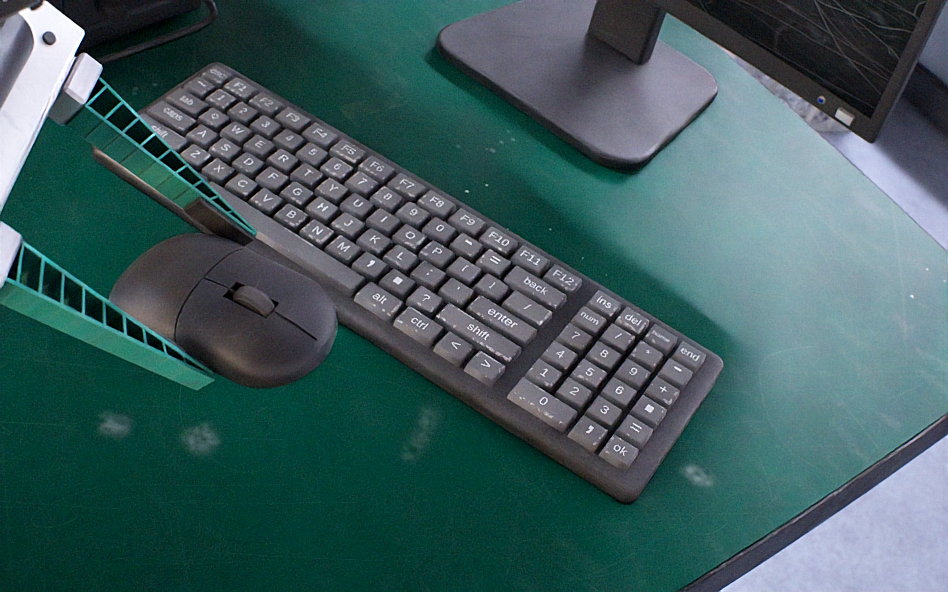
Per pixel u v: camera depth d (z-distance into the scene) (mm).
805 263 879
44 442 628
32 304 415
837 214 933
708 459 723
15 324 680
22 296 410
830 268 882
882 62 791
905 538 1759
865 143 2532
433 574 626
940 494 1840
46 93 430
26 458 618
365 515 643
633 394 718
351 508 644
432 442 688
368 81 922
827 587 1664
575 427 693
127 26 885
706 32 880
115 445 638
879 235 927
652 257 845
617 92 961
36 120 422
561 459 691
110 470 626
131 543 597
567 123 915
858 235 920
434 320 734
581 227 851
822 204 938
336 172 800
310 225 763
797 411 768
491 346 722
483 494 670
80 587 572
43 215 748
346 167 805
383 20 988
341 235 768
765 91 1041
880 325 848
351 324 730
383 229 773
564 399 708
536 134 918
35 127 421
